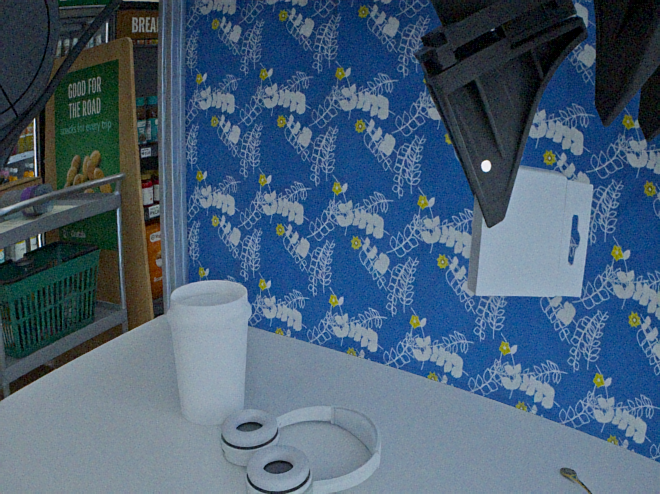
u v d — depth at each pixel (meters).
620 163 0.648
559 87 0.657
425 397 0.874
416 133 0.797
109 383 0.894
